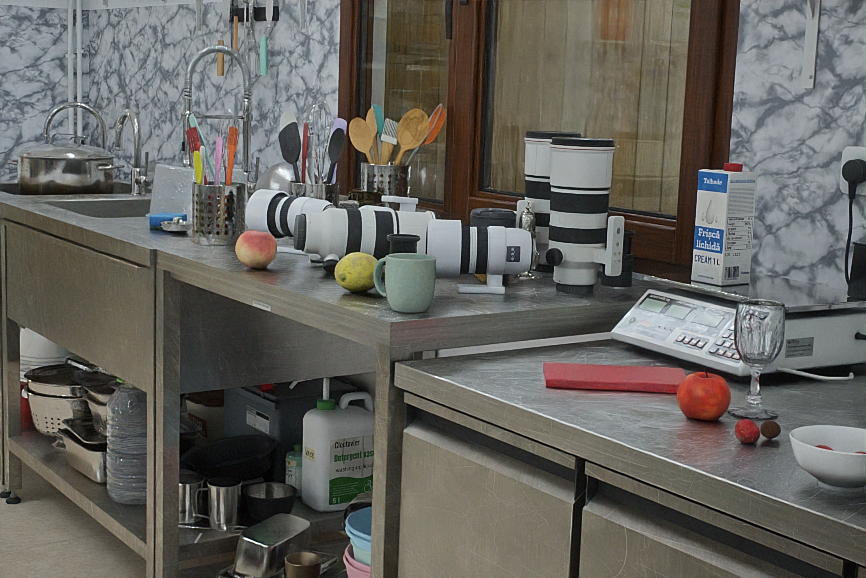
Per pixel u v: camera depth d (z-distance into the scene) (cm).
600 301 238.2
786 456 164.5
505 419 187.9
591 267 245.1
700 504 159.3
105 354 317.5
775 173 238.1
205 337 299.2
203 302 297.6
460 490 200.3
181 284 293.9
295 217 282.5
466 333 219.6
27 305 364.7
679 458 161.8
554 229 244.8
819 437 157.5
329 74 365.9
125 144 491.6
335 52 362.5
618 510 173.1
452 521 202.5
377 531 217.9
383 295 224.2
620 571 171.5
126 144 490.8
